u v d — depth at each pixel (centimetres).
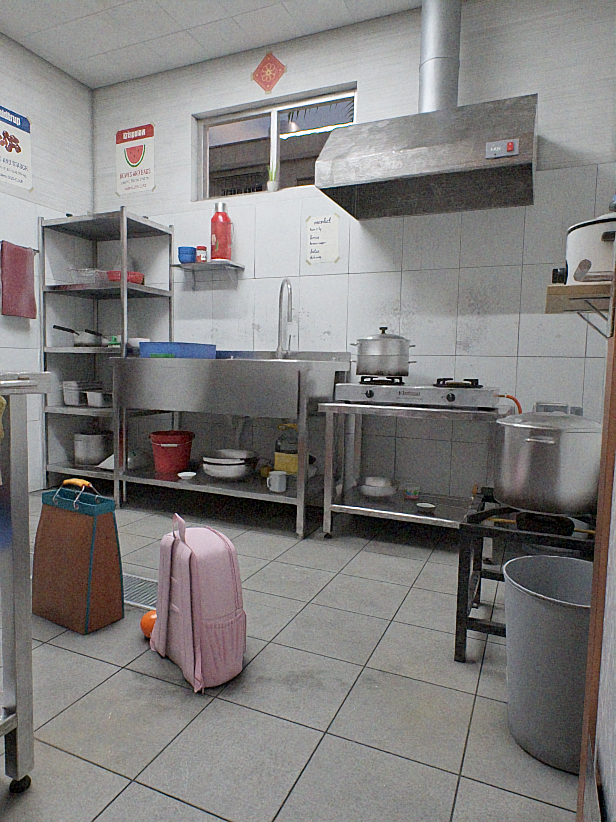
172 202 346.6
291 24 292.7
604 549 87.4
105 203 369.1
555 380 261.5
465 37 268.5
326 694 137.1
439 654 157.3
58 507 172.7
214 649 137.1
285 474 267.5
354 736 121.9
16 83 315.4
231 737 120.7
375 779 109.3
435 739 121.4
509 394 270.5
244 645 150.4
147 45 315.0
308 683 141.7
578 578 131.8
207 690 137.8
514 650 119.0
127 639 162.1
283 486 267.0
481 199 269.0
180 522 143.1
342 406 248.8
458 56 250.4
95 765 111.8
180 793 104.7
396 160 223.9
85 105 362.6
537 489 148.7
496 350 271.6
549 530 154.3
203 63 330.5
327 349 308.9
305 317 313.1
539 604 111.3
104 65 337.3
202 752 115.9
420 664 151.8
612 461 86.1
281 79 310.2
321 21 289.6
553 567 133.9
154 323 357.9
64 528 169.6
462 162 213.4
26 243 326.2
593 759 90.2
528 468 149.9
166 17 288.9
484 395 229.5
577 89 250.2
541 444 147.4
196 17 288.4
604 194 248.0
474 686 141.9
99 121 366.5
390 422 296.6
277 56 310.3
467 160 212.6
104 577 168.0
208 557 139.8
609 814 72.3
